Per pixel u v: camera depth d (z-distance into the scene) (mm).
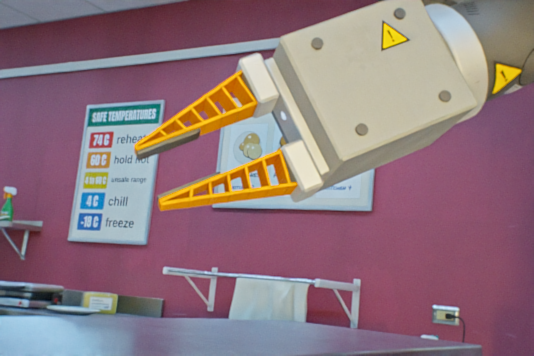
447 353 956
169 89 3993
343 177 365
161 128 331
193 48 3958
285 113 346
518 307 2810
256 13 3774
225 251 3582
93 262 4035
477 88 351
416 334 2996
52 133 4422
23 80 4660
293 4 3659
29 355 443
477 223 2953
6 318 745
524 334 2781
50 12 4473
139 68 4145
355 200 3248
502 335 2821
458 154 3051
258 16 3763
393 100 330
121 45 4258
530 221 2848
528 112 2935
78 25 4488
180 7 4068
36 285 3557
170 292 3712
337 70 329
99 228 4047
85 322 775
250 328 926
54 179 4333
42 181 4384
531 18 361
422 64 339
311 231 3348
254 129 3622
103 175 4113
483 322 2867
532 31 361
